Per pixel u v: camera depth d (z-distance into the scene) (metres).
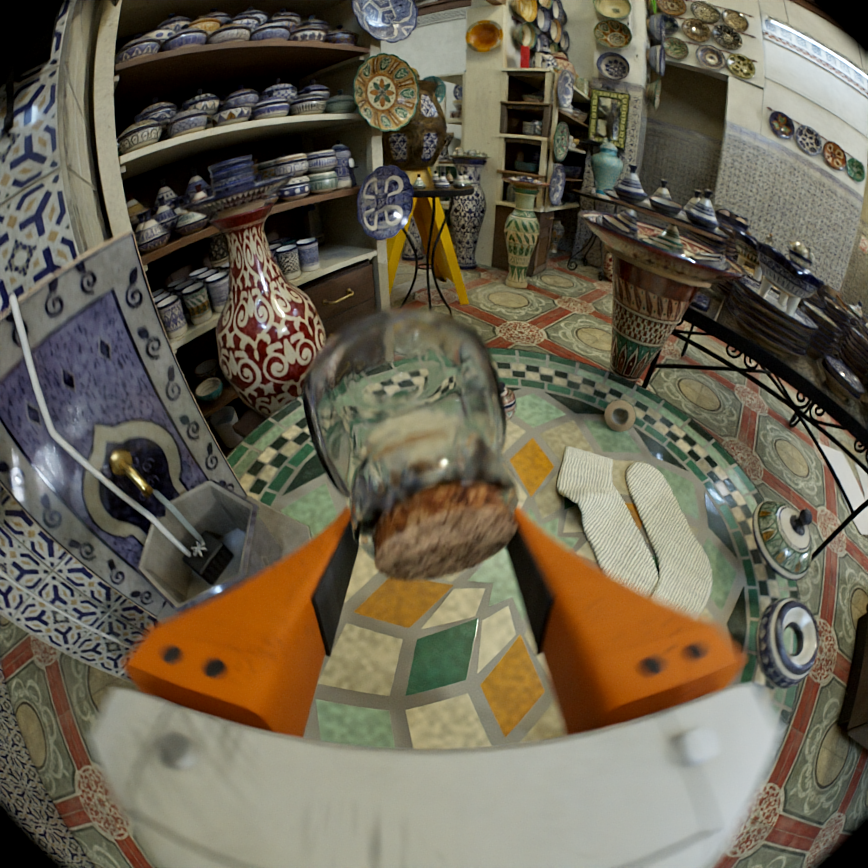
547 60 1.489
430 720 0.240
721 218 1.122
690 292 0.442
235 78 0.593
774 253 0.379
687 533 0.360
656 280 0.444
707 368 0.927
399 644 0.291
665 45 1.295
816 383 0.416
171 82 0.412
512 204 2.229
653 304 0.478
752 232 2.048
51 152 0.106
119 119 0.425
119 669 0.409
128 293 0.165
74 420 0.148
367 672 0.270
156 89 0.406
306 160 0.780
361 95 0.720
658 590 0.309
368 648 0.287
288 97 0.638
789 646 0.228
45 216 0.148
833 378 0.384
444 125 1.022
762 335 0.464
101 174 0.350
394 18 0.567
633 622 0.058
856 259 1.685
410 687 0.262
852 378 0.381
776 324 0.446
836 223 1.279
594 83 1.796
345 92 0.821
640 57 1.367
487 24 1.243
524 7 1.160
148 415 0.211
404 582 0.338
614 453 0.464
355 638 0.293
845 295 2.071
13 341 0.090
